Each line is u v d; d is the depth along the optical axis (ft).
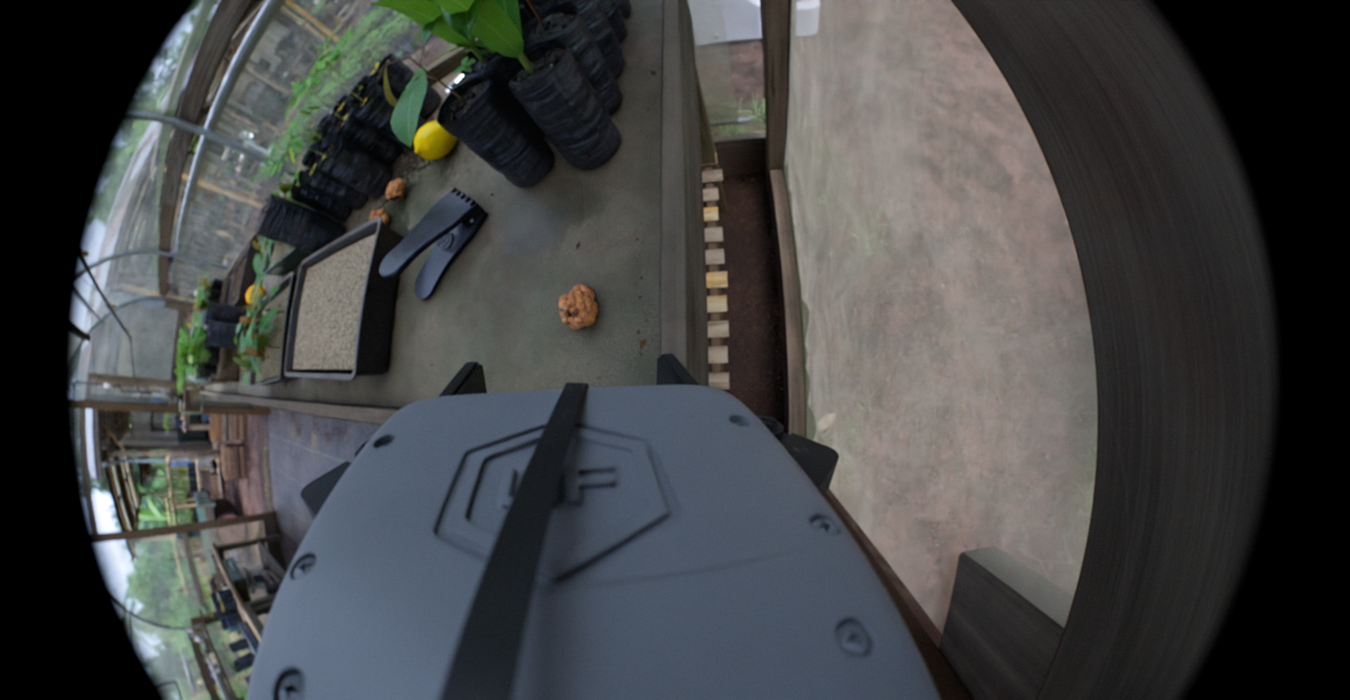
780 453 0.229
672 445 0.222
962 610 0.441
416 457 0.181
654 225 1.091
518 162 1.075
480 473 0.178
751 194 3.670
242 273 2.391
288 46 11.824
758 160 3.412
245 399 1.983
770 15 1.425
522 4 0.888
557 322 1.137
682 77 1.010
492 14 0.500
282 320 1.629
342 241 1.341
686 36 1.184
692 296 1.005
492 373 1.207
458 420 0.227
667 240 0.948
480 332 1.241
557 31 0.777
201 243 11.041
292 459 6.103
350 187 1.457
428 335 1.310
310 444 5.744
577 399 0.261
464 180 1.353
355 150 1.255
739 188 3.709
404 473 0.166
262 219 1.064
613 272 1.105
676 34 1.025
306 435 5.833
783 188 3.073
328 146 1.175
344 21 12.648
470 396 0.265
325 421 5.531
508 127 0.933
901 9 3.296
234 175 9.844
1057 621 0.222
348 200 1.502
